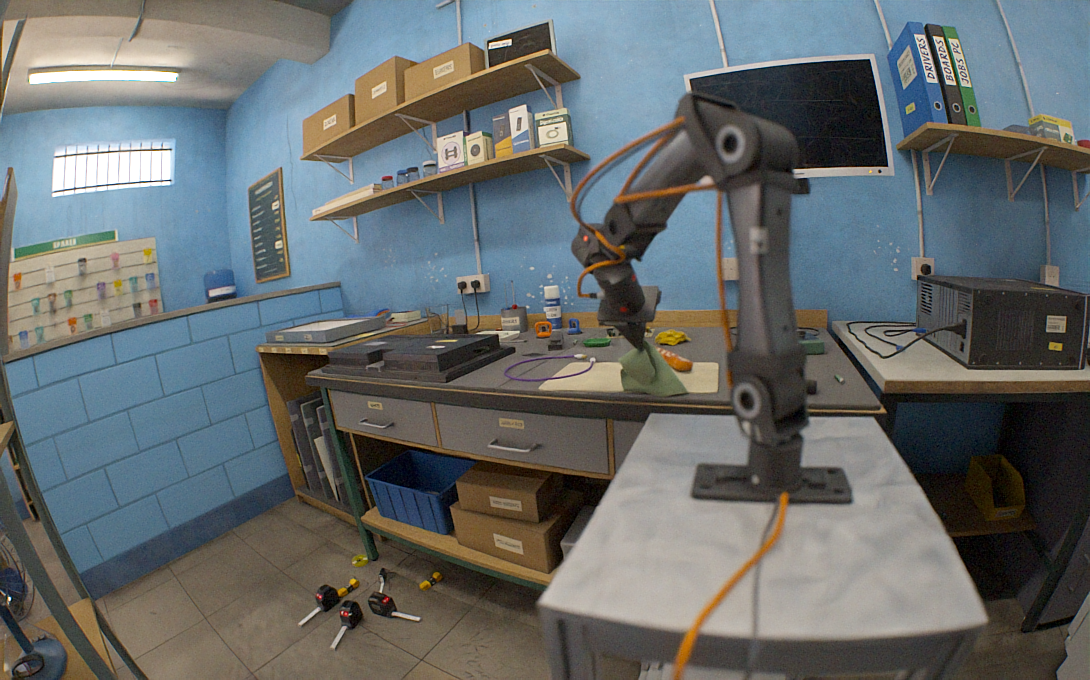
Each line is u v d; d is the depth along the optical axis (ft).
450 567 4.876
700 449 1.879
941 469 3.729
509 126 4.831
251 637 3.379
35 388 2.814
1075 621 0.971
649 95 4.499
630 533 1.345
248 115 8.434
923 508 1.076
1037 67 1.893
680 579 1.087
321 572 4.693
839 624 0.770
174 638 3.018
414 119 5.574
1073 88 1.604
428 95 4.818
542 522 3.779
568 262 5.496
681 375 3.005
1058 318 1.541
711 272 4.706
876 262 3.778
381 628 3.802
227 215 9.675
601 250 2.177
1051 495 2.017
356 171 6.899
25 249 4.471
